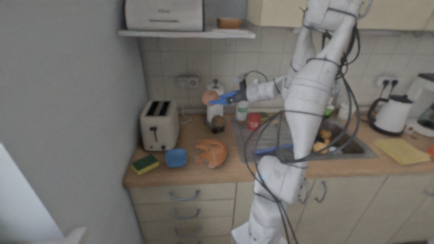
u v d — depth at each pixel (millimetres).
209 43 1196
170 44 1178
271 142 1153
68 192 532
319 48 1274
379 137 1225
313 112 439
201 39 1180
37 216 464
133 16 849
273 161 480
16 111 388
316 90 435
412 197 1181
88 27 645
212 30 916
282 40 1227
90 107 647
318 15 450
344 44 437
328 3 432
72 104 557
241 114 1299
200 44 1194
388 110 1212
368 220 1269
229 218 1116
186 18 872
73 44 567
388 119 1218
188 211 1050
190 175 915
